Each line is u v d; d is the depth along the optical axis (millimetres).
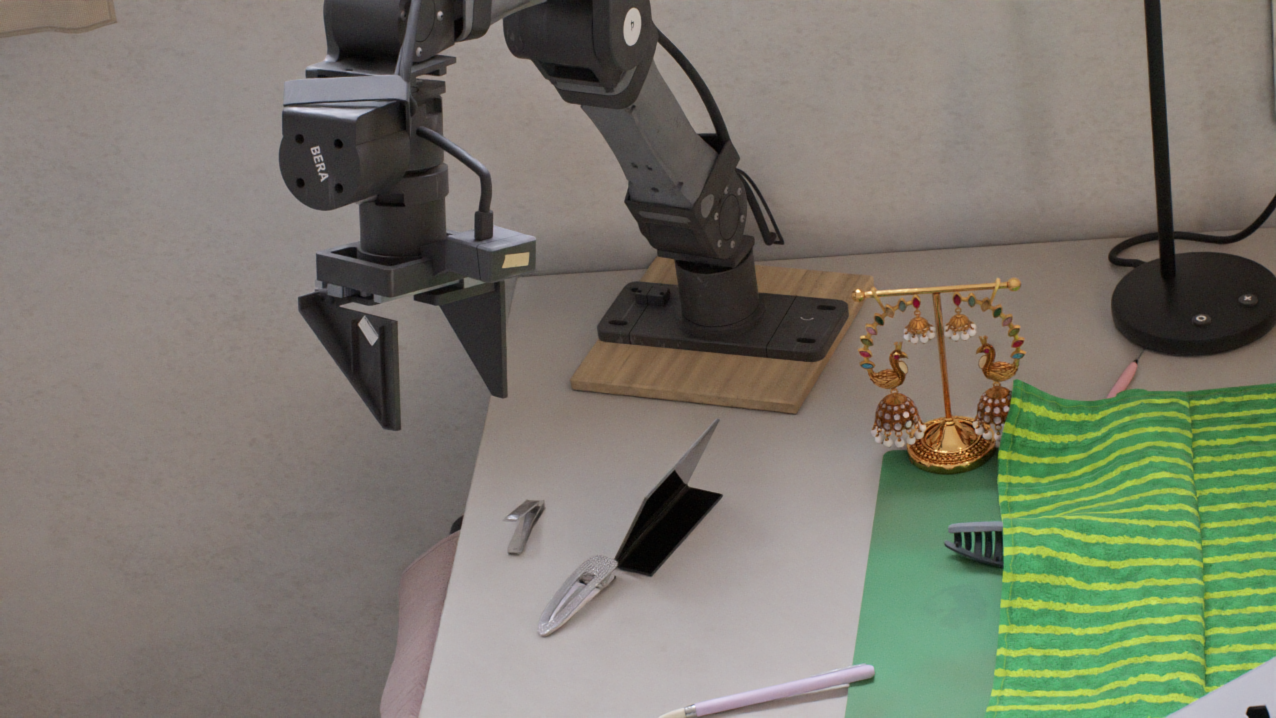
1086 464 2553
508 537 2593
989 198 2831
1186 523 2452
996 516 2527
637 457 2660
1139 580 2408
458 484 3029
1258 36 2733
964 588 2460
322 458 3028
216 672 3164
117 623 3144
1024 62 2763
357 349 2294
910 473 2587
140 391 3008
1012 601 2407
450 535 2783
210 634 3142
